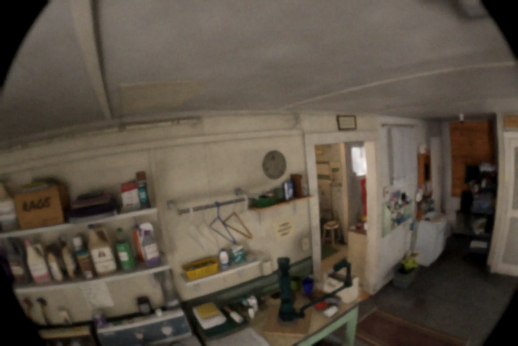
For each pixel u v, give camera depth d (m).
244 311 1.668
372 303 2.679
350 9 0.417
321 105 1.853
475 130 3.420
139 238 1.298
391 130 2.723
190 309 1.575
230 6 0.394
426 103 1.776
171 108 1.325
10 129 0.712
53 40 0.300
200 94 1.112
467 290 2.200
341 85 1.178
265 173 1.867
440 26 0.419
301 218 2.084
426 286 2.671
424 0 0.324
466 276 2.504
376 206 2.735
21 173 0.933
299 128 2.032
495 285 1.976
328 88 1.244
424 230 3.217
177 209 1.267
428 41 0.529
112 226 1.297
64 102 0.699
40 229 0.856
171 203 1.454
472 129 3.477
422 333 1.836
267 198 1.727
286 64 0.808
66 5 0.223
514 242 1.978
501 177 2.189
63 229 1.109
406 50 0.631
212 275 1.507
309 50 0.679
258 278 1.871
